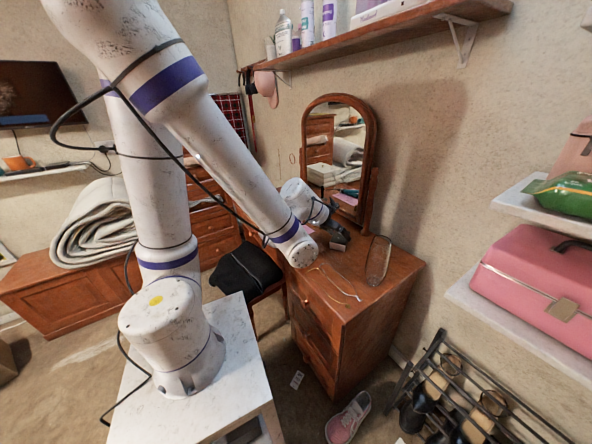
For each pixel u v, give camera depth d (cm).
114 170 156.9
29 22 111.9
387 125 78.4
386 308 82.2
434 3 41.3
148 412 52.9
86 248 131.3
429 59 61.0
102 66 27.9
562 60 42.4
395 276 75.1
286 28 87.2
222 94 169.1
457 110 59.3
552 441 65.9
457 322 80.2
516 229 50.2
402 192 82.1
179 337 47.5
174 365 50.1
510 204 36.4
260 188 45.0
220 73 167.9
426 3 42.4
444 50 57.5
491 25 48.8
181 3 139.7
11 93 114.0
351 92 87.1
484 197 60.5
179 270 58.4
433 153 68.2
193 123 34.2
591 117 36.9
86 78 130.8
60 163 134.3
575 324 37.4
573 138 36.5
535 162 49.9
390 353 119.7
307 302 82.1
